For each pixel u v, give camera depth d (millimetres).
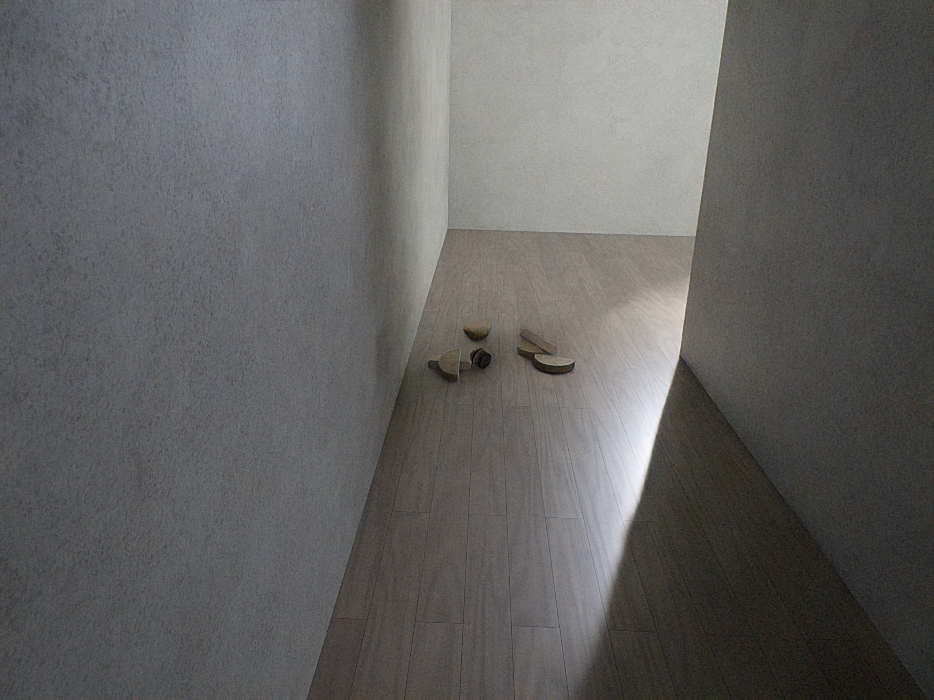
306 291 969
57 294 401
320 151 1022
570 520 1513
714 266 2156
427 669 1115
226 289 666
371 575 1326
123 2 462
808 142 1554
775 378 1684
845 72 1403
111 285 459
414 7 2198
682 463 1760
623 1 4146
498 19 4201
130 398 489
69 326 414
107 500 463
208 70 605
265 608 828
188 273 578
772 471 1682
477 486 1633
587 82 4304
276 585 871
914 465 1138
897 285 1202
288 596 930
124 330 478
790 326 1612
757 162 1842
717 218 2143
